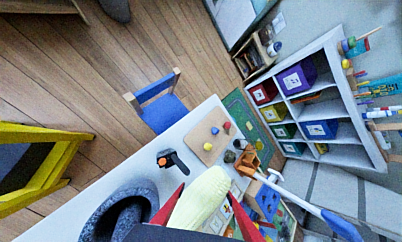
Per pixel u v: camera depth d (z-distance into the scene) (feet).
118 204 0.897
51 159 1.714
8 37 2.030
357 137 3.562
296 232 5.369
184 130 1.397
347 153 4.274
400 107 3.155
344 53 2.999
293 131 5.141
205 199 0.469
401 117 3.497
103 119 2.387
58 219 0.866
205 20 4.156
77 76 2.297
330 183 4.536
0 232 1.804
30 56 2.087
